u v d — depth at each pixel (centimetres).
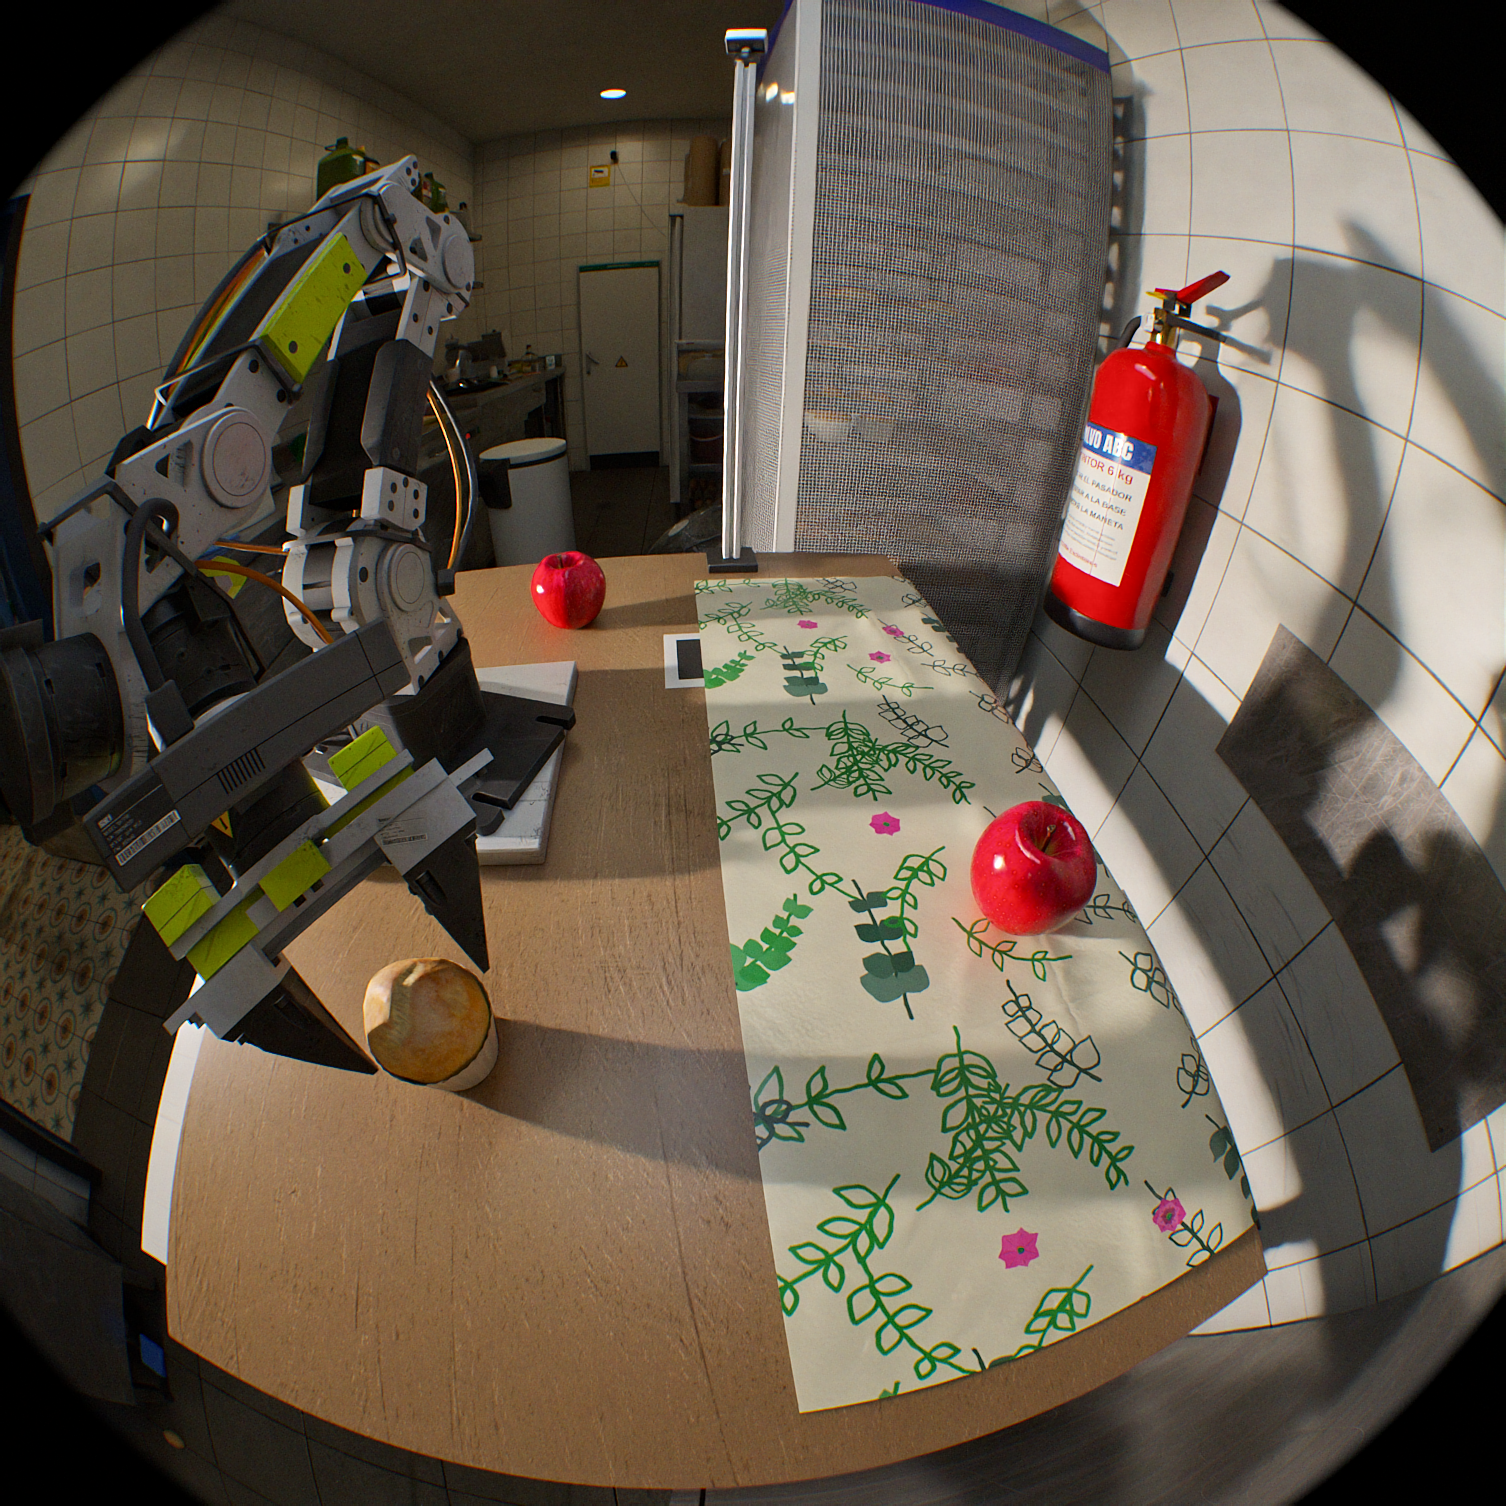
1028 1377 12.7
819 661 53.1
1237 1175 17.6
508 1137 22.2
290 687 14.2
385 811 20.8
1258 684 52.1
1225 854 58.7
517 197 260.0
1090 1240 17.6
